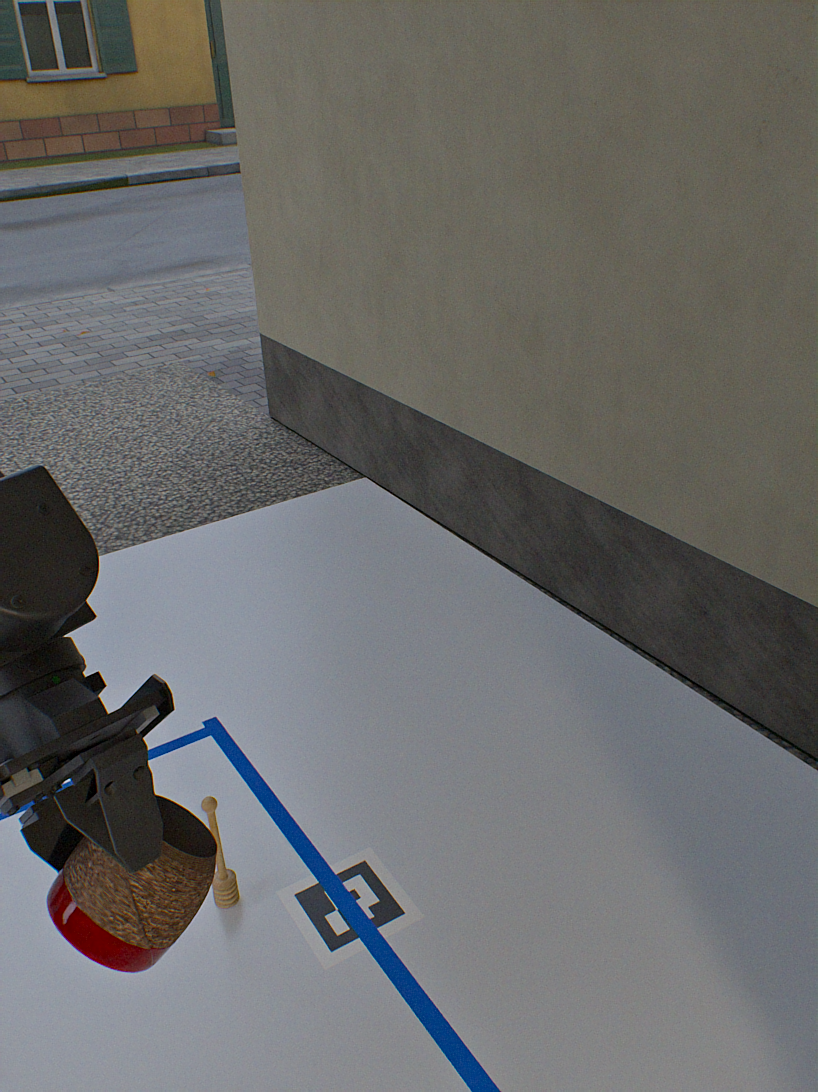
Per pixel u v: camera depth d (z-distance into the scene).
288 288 3.526
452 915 0.762
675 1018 0.677
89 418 4.107
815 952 0.719
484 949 0.733
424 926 0.754
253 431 3.898
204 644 1.113
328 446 3.639
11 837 0.856
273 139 3.285
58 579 0.430
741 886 0.776
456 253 2.608
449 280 2.672
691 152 1.875
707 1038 0.663
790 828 0.829
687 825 0.836
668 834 0.828
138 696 0.495
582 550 2.531
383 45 2.606
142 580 1.249
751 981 0.700
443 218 2.610
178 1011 0.697
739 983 0.699
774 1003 0.684
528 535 2.716
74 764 0.419
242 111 3.416
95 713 0.445
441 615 1.147
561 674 1.035
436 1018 0.684
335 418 3.519
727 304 1.910
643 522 2.302
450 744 0.942
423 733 0.959
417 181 2.660
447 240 2.625
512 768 0.909
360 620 1.145
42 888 0.803
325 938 0.748
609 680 1.022
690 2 1.779
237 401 4.220
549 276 2.323
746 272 1.851
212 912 0.774
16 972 0.732
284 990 0.709
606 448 2.335
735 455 2.006
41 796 0.433
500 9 2.195
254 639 1.118
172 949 0.745
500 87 2.271
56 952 0.747
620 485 2.332
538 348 2.437
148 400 4.278
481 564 1.251
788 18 1.631
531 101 2.199
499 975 0.713
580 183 2.147
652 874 0.790
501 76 2.257
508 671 1.044
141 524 3.199
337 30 2.769
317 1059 0.661
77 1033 0.685
